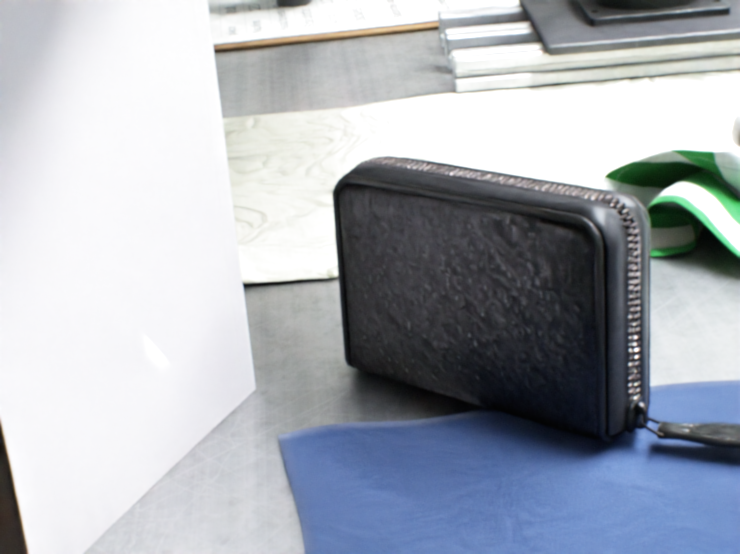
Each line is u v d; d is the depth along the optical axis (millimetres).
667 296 558
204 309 477
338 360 530
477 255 458
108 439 435
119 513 445
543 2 874
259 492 453
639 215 441
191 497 453
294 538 428
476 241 457
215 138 471
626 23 813
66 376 412
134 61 425
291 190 690
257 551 424
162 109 441
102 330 426
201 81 459
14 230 383
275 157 735
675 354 514
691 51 801
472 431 473
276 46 939
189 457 475
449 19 886
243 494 452
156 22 433
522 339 456
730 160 600
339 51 916
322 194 682
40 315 398
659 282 570
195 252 468
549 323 447
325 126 773
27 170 386
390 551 416
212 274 479
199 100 459
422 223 471
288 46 937
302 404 502
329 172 709
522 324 455
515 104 783
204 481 461
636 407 454
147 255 443
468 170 475
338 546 420
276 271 598
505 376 466
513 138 733
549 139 728
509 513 430
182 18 445
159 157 443
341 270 505
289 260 606
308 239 631
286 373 524
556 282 440
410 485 448
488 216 452
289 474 458
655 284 568
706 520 419
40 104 388
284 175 710
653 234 608
